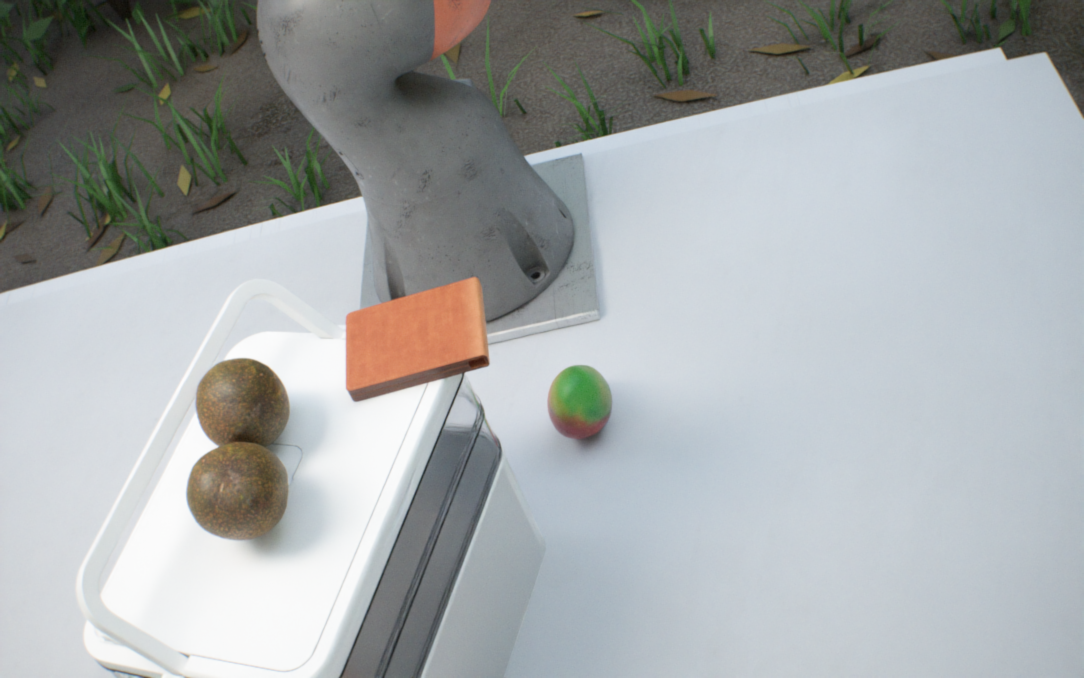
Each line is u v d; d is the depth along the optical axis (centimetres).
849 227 142.0
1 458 154.4
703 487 124.2
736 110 161.2
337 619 89.7
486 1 128.0
